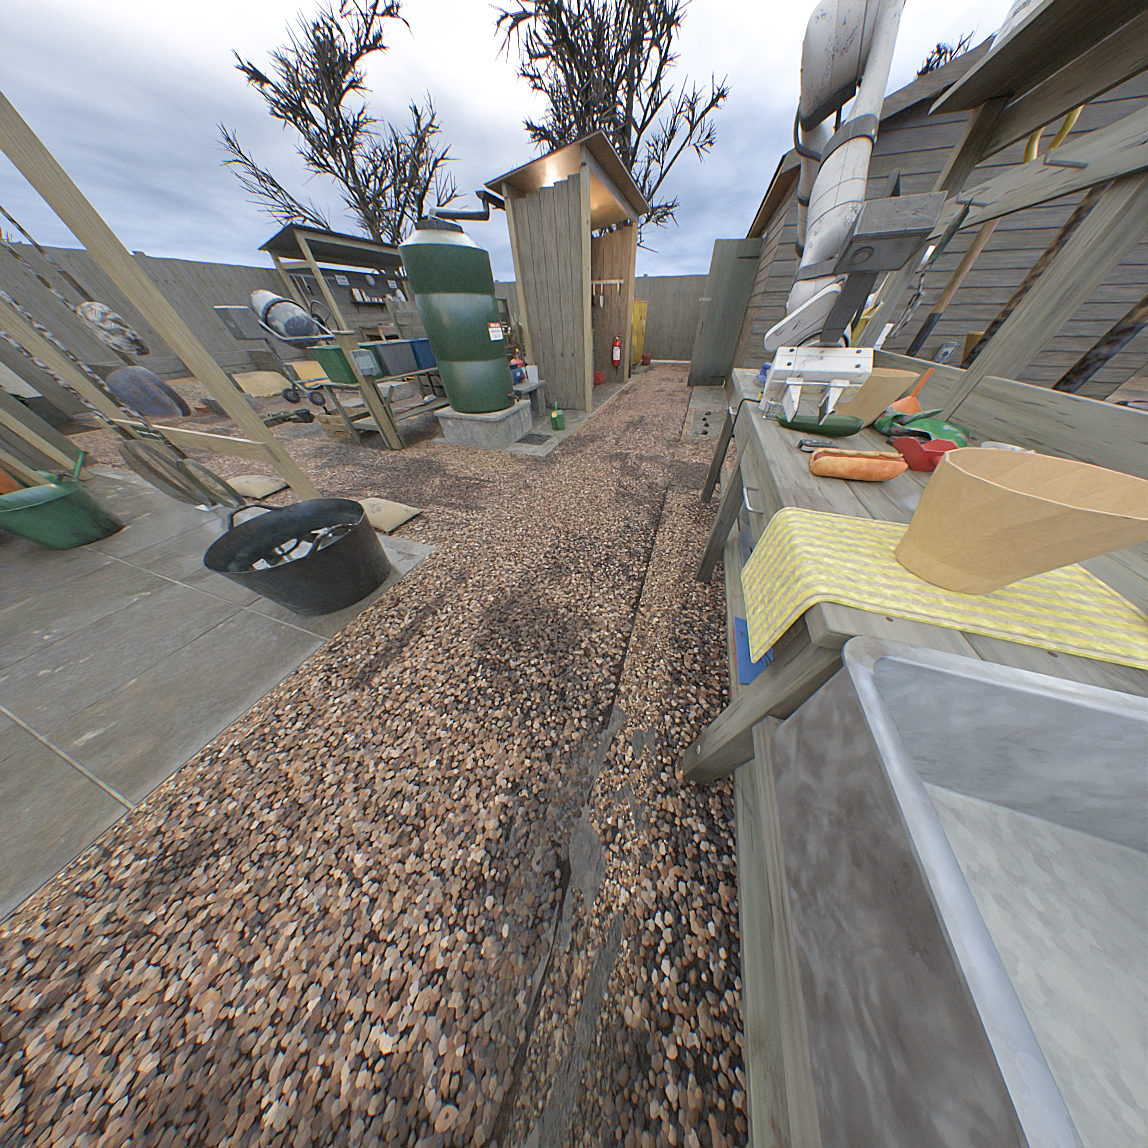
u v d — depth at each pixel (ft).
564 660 3.771
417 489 7.464
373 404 8.745
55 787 2.784
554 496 7.137
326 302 20.184
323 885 2.296
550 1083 1.711
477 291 7.516
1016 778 1.006
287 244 17.163
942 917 0.487
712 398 15.143
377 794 2.733
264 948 2.080
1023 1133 0.359
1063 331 8.990
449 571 5.099
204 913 2.191
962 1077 0.453
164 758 2.964
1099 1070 0.745
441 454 9.341
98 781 2.832
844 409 2.529
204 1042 1.807
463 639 4.040
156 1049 1.792
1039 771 0.949
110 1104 1.671
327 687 3.531
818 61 1.277
